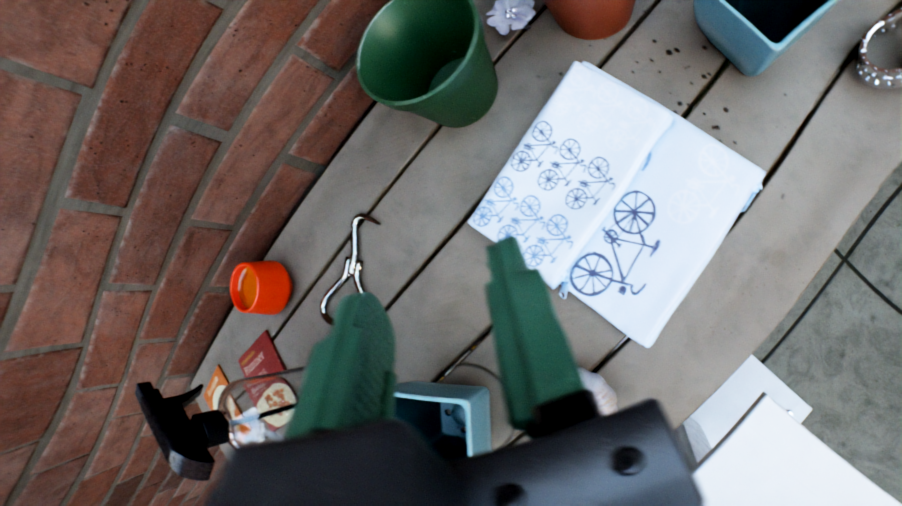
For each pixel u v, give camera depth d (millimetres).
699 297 291
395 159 421
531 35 377
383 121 434
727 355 275
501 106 381
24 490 414
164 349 464
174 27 233
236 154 369
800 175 266
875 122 239
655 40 328
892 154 232
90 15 181
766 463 247
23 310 263
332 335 117
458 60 403
